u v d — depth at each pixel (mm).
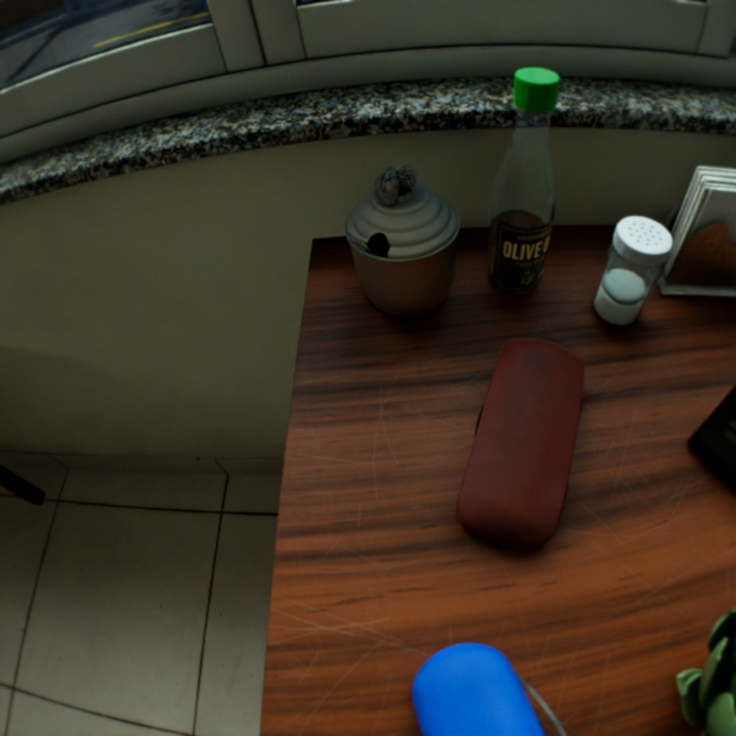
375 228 338
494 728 198
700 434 291
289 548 306
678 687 212
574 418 310
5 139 459
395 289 365
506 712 202
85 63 401
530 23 369
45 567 1062
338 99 415
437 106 385
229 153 454
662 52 368
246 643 925
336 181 483
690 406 322
